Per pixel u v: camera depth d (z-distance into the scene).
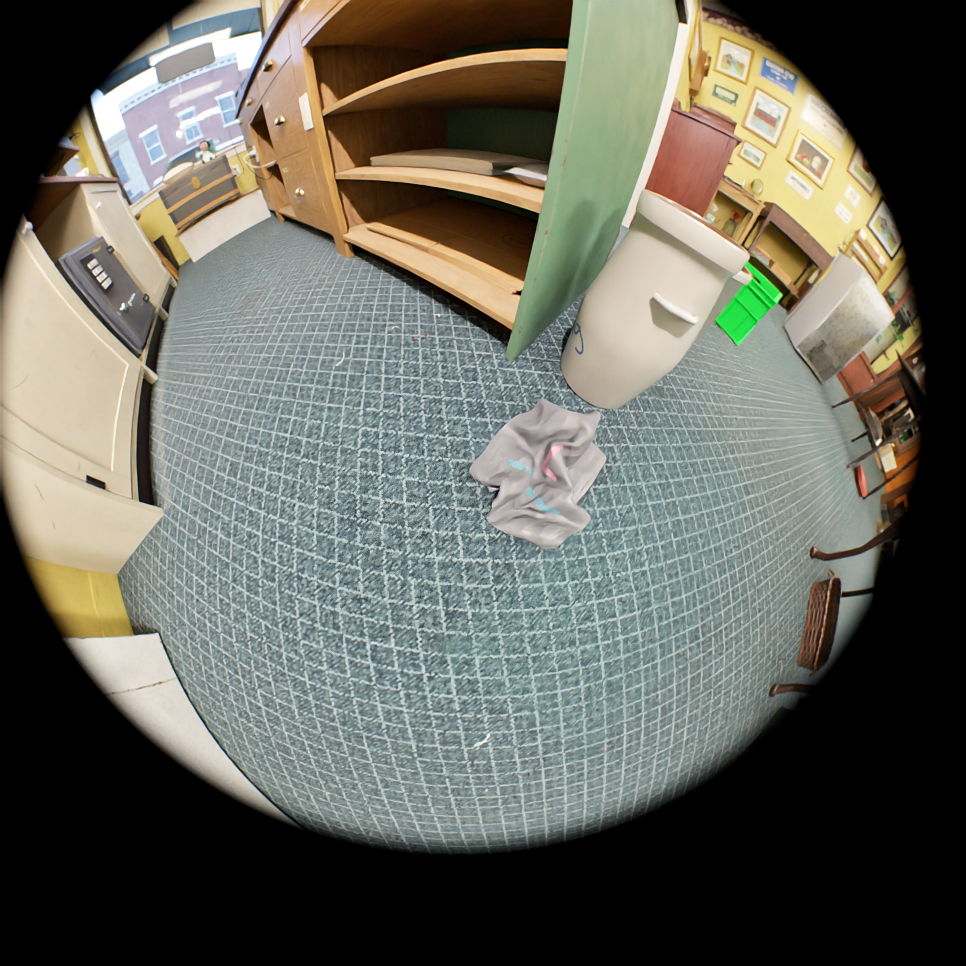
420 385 0.481
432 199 0.898
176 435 0.384
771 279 1.230
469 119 0.583
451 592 0.284
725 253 0.146
